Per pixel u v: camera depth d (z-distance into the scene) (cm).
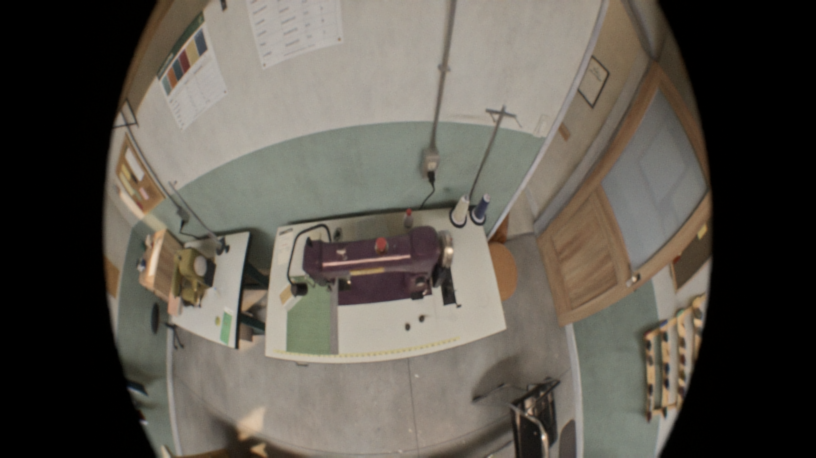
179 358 76.1
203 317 57.9
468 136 74.5
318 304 73.9
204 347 99.7
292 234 86.5
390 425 109.9
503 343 139.1
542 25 35.9
